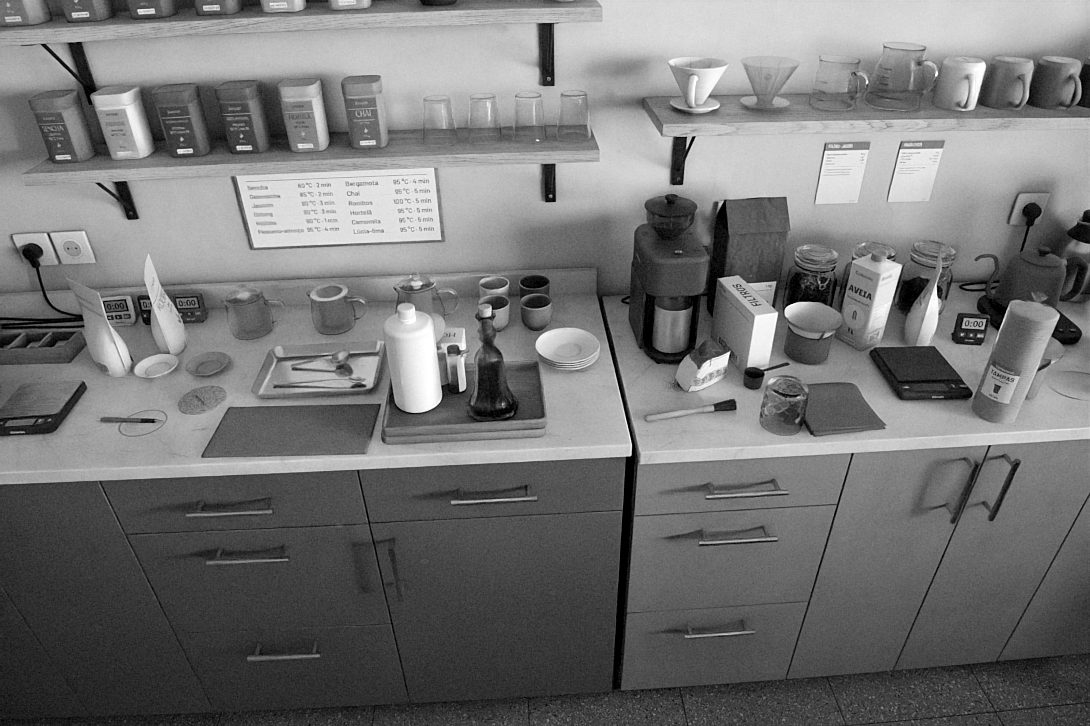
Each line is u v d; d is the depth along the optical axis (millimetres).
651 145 1610
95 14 1280
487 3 1334
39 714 1706
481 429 1300
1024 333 1258
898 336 1631
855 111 1435
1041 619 1720
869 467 1398
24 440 1331
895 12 1480
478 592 1534
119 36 1249
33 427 1333
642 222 1712
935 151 1651
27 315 1726
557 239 1724
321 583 1491
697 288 1471
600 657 1688
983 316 1569
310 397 1435
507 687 1734
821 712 1815
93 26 1237
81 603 1489
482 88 1522
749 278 1612
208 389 1455
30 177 1375
